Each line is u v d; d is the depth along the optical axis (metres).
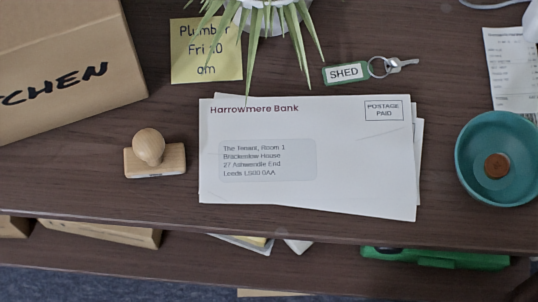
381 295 1.494
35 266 1.504
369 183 0.920
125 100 0.937
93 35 0.781
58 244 1.516
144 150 0.860
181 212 0.917
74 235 1.521
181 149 0.919
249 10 0.883
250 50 0.876
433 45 0.973
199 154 0.930
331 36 0.976
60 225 1.473
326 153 0.930
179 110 0.950
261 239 1.481
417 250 1.442
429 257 1.445
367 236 0.911
